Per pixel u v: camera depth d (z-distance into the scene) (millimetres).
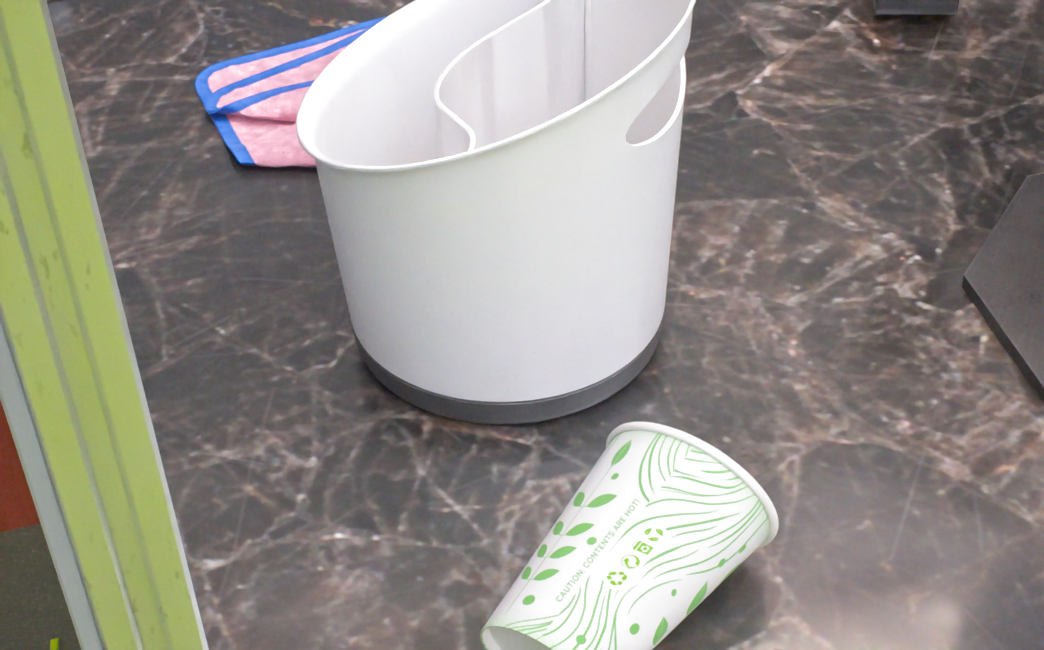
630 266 974
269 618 955
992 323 1066
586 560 896
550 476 1009
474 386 1005
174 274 1113
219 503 1003
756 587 960
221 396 1051
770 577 964
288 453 1024
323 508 999
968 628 941
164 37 1254
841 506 992
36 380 611
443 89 968
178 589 692
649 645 904
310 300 1096
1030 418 1027
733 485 916
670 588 901
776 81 1210
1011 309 1065
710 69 1220
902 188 1144
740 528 919
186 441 1031
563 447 1022
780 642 938
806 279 1098
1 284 582
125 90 1220
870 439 1020
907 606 950
